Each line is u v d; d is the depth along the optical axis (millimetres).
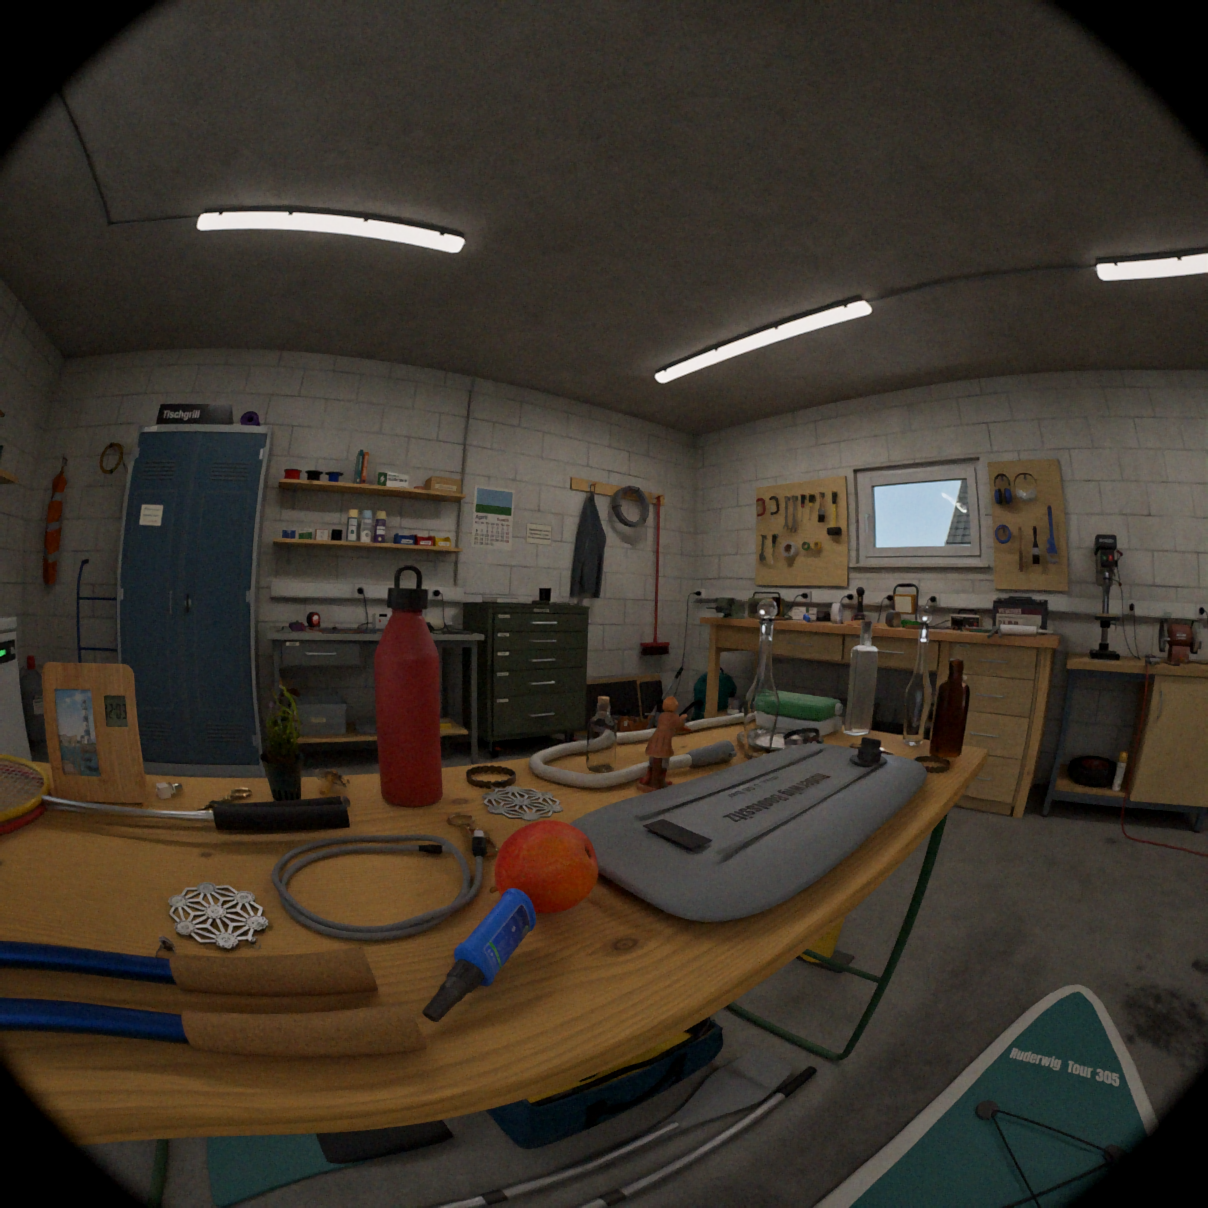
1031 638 1722
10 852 114
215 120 497
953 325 1880
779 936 292
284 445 2545
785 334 2343
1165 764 987
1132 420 1398
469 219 1555
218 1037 101
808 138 950
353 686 2893
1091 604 1799
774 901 316
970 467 2550
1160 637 1248
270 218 1142
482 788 584
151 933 160
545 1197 327
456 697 3310
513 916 265
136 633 1710
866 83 586
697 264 1900
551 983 247
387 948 255
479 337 2678
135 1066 57
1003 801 1776
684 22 513
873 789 494
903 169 937
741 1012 900
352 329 2375
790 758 629
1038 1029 429
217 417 1975
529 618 3087
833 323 2231
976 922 1041
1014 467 2212
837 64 548
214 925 208
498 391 3387
